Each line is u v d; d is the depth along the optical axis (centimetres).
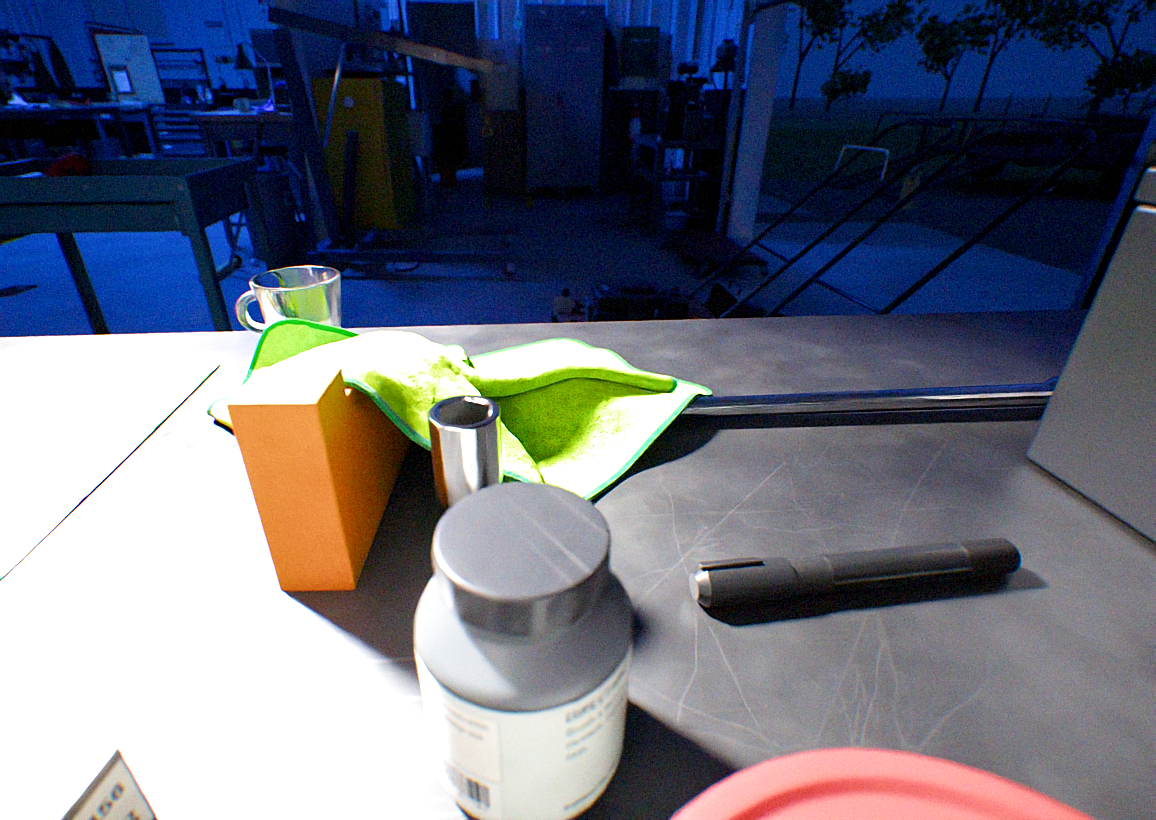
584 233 488.1
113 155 781.7
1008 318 54.8
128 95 719.5
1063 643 22.4
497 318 304.4
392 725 19.3
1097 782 17.8
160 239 459.9
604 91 616.3
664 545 27.1
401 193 468.0
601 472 31.8
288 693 20.3
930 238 484.7
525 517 15.6
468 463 22.4
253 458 21.5
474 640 14.4
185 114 685.8
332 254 365.2
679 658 21.7
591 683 14.2
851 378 43.1
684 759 18.4
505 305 322.6
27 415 37.2
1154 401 26.8
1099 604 24.1
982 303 330.9
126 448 33.9
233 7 961.9
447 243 453.3
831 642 22.3
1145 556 26.6
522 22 595.8
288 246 407.5
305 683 20.7
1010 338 50.3
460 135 1025.7
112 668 21.2
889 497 30.4
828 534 27.8
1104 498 29.2
